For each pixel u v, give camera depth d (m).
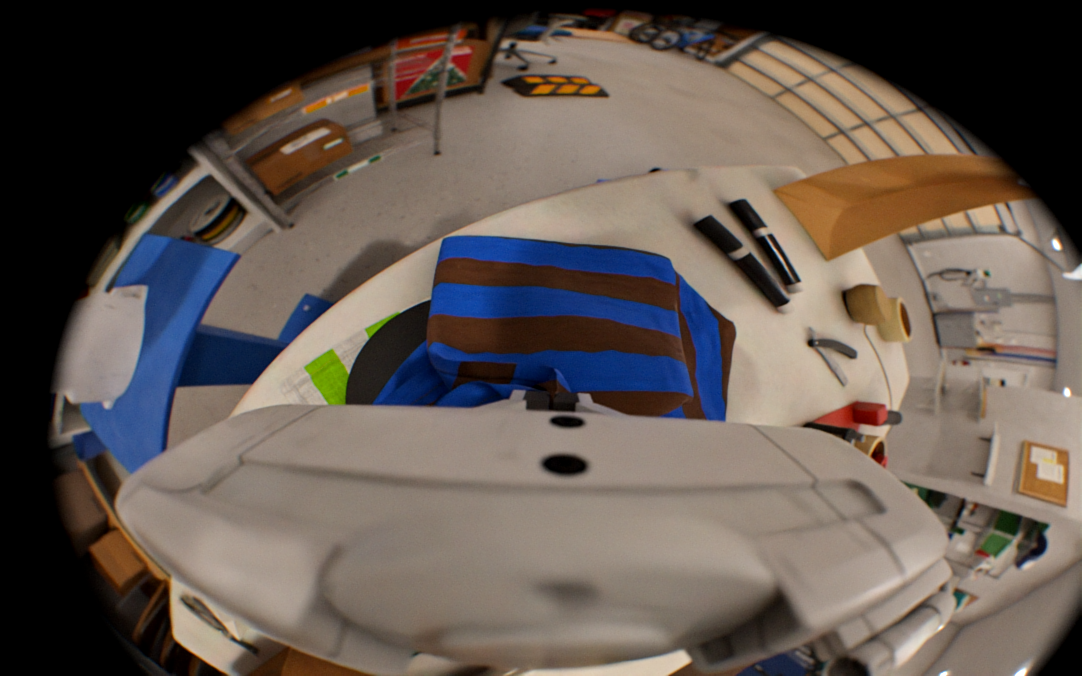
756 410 0.250
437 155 0.531
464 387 0.120
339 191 0.460
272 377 0.120
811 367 0.271
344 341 0.134
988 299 1.396
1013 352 1.478
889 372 0.373
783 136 0.980
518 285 0.139
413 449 0.052
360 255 0.606
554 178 0.718
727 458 0.061
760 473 0.056
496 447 0.056
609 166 0.757
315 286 0.580
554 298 0.140
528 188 0.707
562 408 0.113
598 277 0.156
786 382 0.259
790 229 0.228
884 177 0.087
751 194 0.201
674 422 0.078
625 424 0.073
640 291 0.160
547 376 0.127
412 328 0.140
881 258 1.683
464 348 0.131
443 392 0.132
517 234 0.151
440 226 0.666
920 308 2.344
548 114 0.555
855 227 0.185
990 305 1.432
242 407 0.114
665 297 0.164
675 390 0.143
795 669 1.343
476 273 0.134
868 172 0.094
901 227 0.130
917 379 1.506
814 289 0.255
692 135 0.789
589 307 0.146
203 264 0.075
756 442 0.072
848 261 0.281
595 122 0.636
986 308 1.572
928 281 2.316
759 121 0.860
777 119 0.901
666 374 0.144
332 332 0.130
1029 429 0.490
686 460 0.059
